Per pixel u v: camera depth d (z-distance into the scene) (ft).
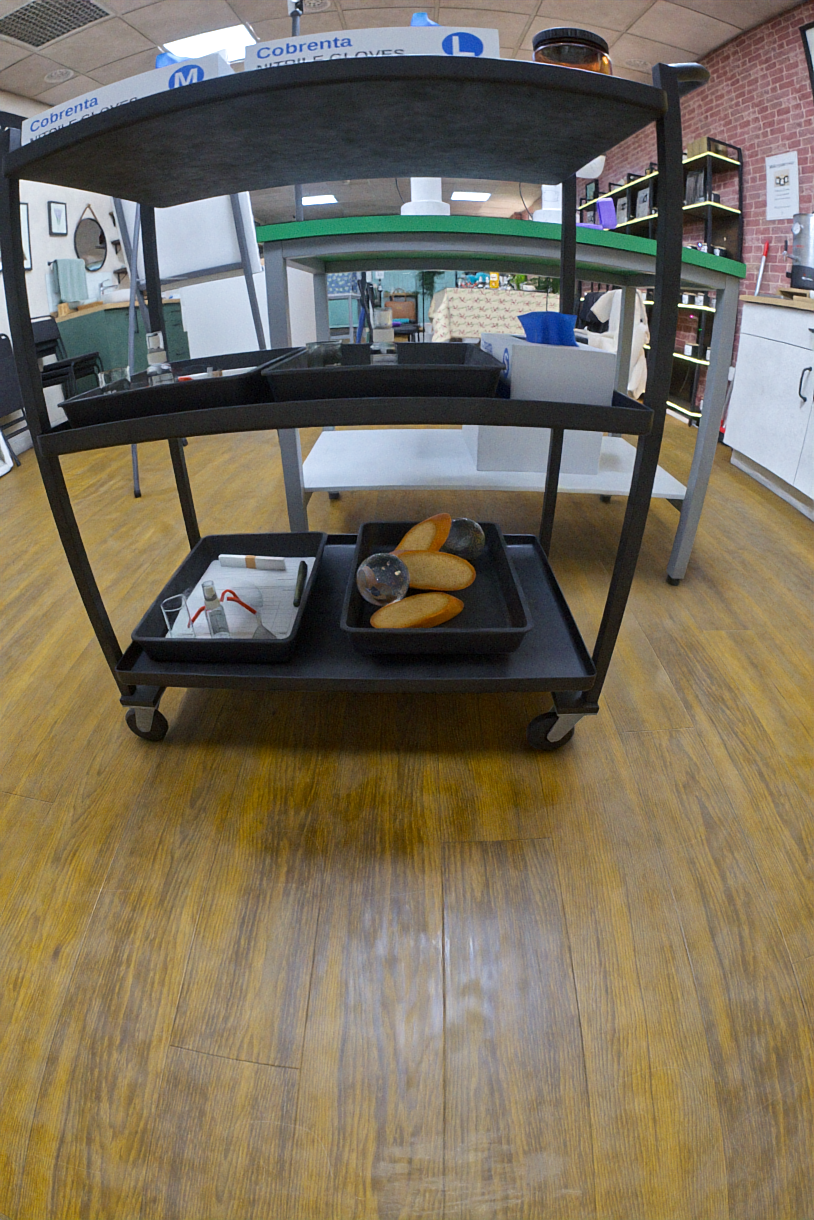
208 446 7.571
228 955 1.627
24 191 6.802
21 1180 0.620
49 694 2.850
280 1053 1.312
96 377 9.836
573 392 1.682
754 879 1.720
